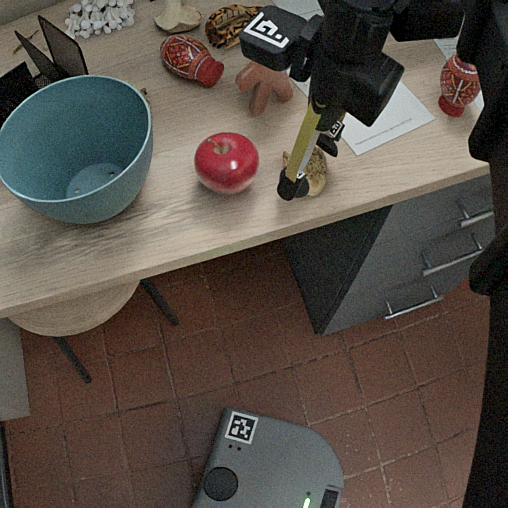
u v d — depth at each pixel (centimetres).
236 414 96.2
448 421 88.8
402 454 90.7
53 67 61.2
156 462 112.3
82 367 118.0
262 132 56.4
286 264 121.4
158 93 64.7
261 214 52.1
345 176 50.1
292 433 90.1
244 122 57.9
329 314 95.6
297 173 43.1
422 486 85.3
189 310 126.0
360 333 106.8
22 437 126.8
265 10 35.0
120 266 55.5
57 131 60.0
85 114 58.6
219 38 62.8
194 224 54.5
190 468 108.9
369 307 92.9
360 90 29.3
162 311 116.3
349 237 72.5
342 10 24.1
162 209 56.8
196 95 62.4
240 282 124.2
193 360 120.0
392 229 59.8
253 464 90.4
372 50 25.0
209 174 49.9
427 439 89.4
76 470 118.0
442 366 94.7
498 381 10.5
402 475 88.6
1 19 84.9
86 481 115.9
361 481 92.3
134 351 126.8
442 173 45.4
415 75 51.6
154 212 57.0
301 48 31.3
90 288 57.0
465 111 46.9
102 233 58.2
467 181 50.1
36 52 63.7
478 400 87.1
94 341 131.7
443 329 98.1
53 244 59.9
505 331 10.8
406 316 103.5
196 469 108.2
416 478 86.8
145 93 64.6
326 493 86.1
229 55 63.6
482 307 95.2
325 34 27.9
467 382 90.2
